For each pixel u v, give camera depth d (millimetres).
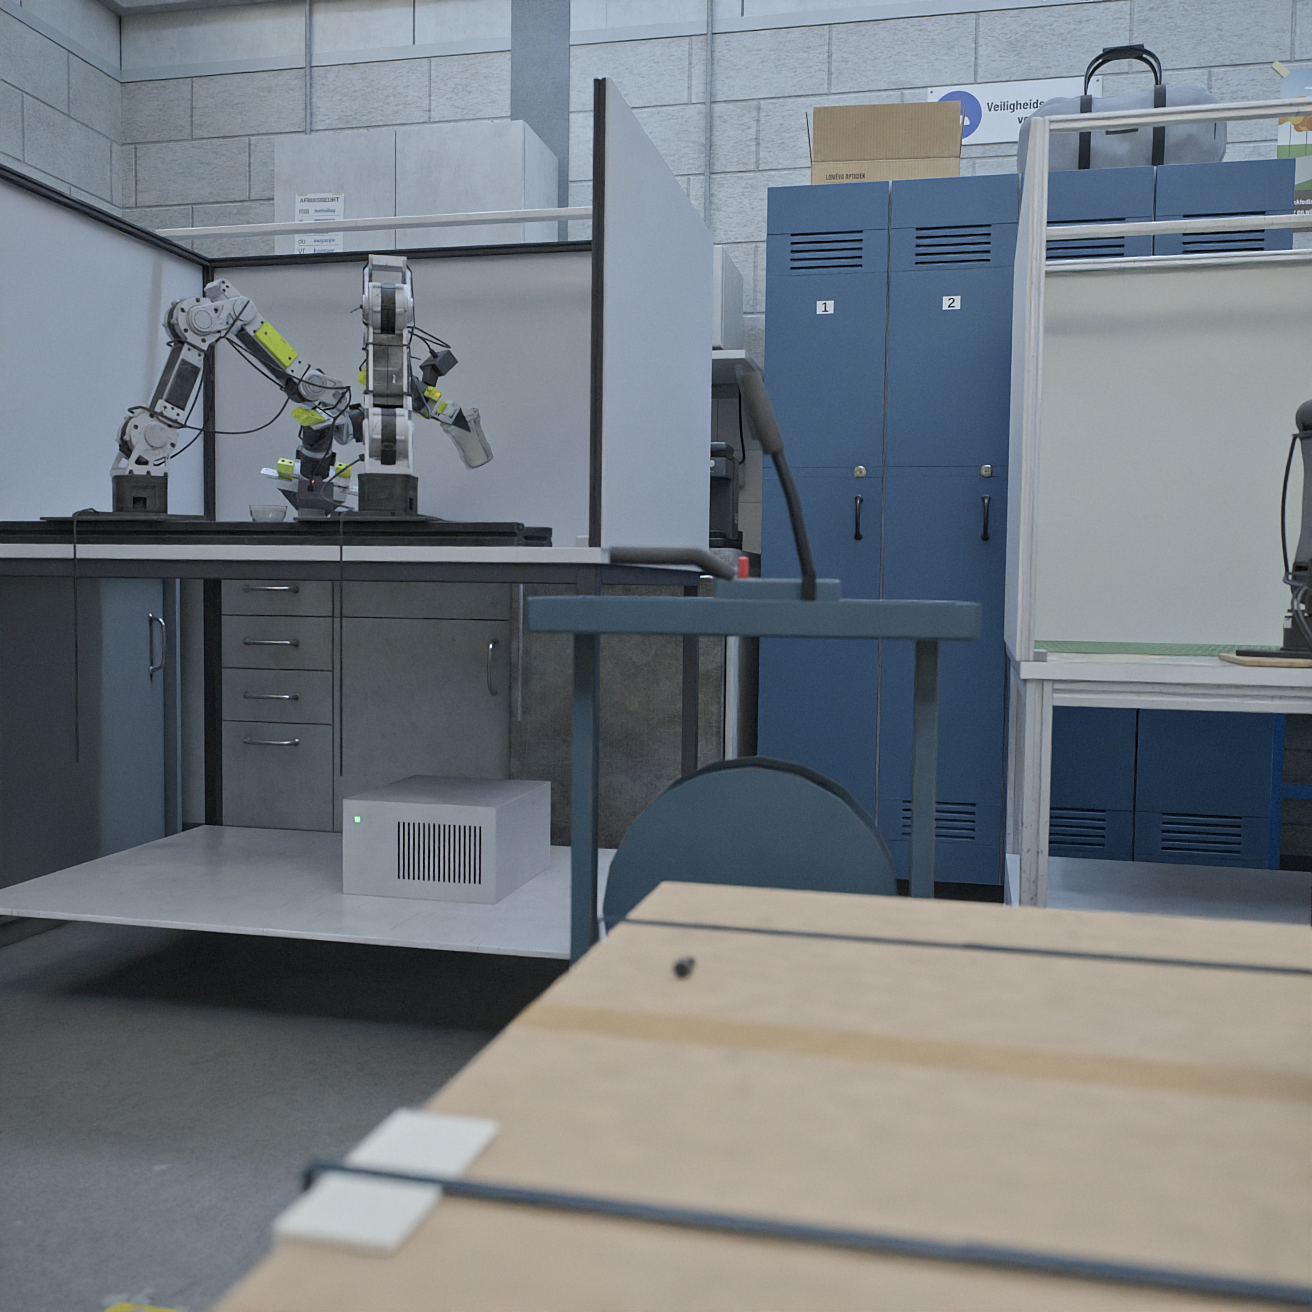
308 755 3439
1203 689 1945
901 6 3550
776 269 3150
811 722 3187
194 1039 2283
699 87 3688
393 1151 600
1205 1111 670
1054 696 1998
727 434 3713
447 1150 602
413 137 3536
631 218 2079
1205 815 3003
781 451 1414
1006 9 3494
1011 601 2352
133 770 3313
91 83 3955
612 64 3740
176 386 2257
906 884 3207
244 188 4015
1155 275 2769
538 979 2658
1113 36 3438
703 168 3697
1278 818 3380
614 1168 595
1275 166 2894
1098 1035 783
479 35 3823
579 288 2868
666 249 2339
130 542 2159
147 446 2225
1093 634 2836
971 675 3096
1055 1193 576
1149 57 3421
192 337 2278
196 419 3038
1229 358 2742
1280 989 879
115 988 2563
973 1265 514
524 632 3246
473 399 2935
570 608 1434
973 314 3053
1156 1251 526
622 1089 689
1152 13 3414
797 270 3140
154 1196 1699
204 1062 2174
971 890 3173
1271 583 2744
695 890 1144
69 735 3066
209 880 2520
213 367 3067
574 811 1533
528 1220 545
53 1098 2015
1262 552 2745
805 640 3180
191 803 3523
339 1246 522
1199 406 2761
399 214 3557
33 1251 1556
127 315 2774
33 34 3702
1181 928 1036
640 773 3197
